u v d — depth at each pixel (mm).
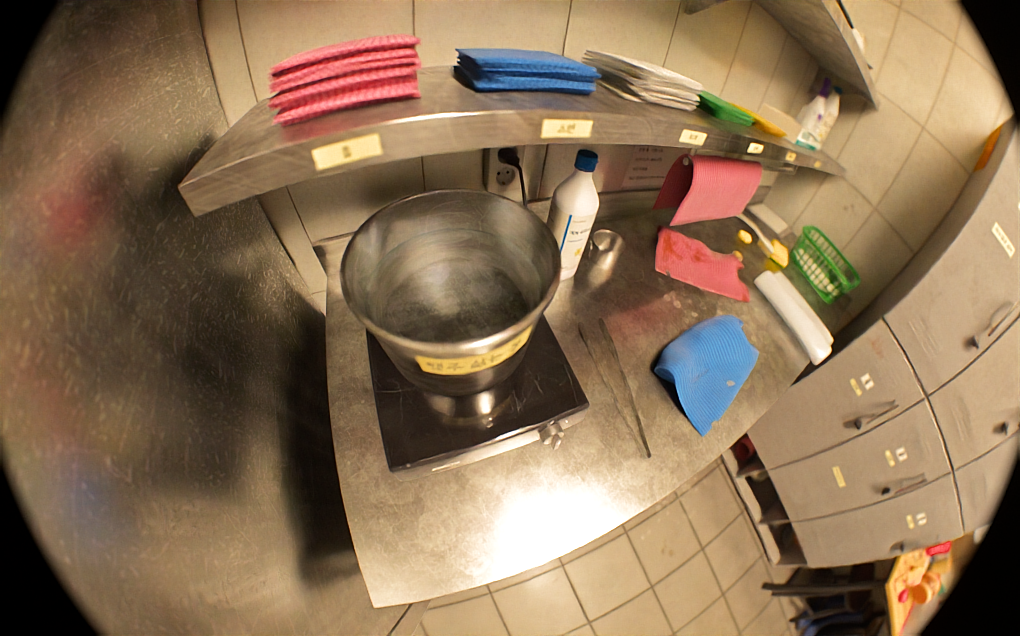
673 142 314
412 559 287
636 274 656
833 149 667
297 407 390
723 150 353
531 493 363
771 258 770
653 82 297
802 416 698
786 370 509
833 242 780
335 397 421
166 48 112
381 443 387
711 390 477
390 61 203
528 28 363
